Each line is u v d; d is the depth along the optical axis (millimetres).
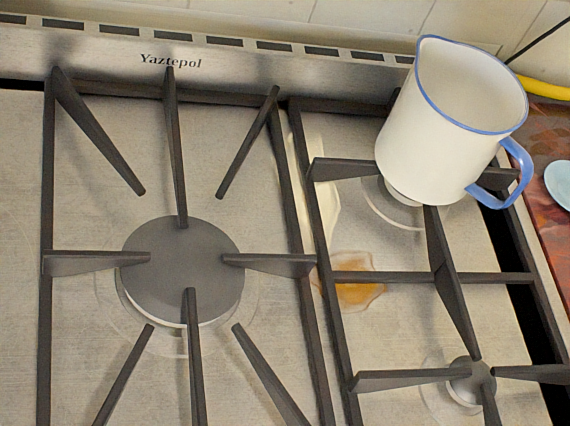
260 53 948
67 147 888
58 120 906
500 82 900
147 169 902
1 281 776
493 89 911
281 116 1009
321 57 973
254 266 823
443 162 860
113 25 902
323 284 868
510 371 824
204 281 805
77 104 863
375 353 850
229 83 980
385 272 894
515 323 927
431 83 933
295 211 907
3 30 859
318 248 888
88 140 902
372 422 804
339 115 1039
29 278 786
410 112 854
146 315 784
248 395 782
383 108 1045
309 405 794
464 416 833
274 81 990
